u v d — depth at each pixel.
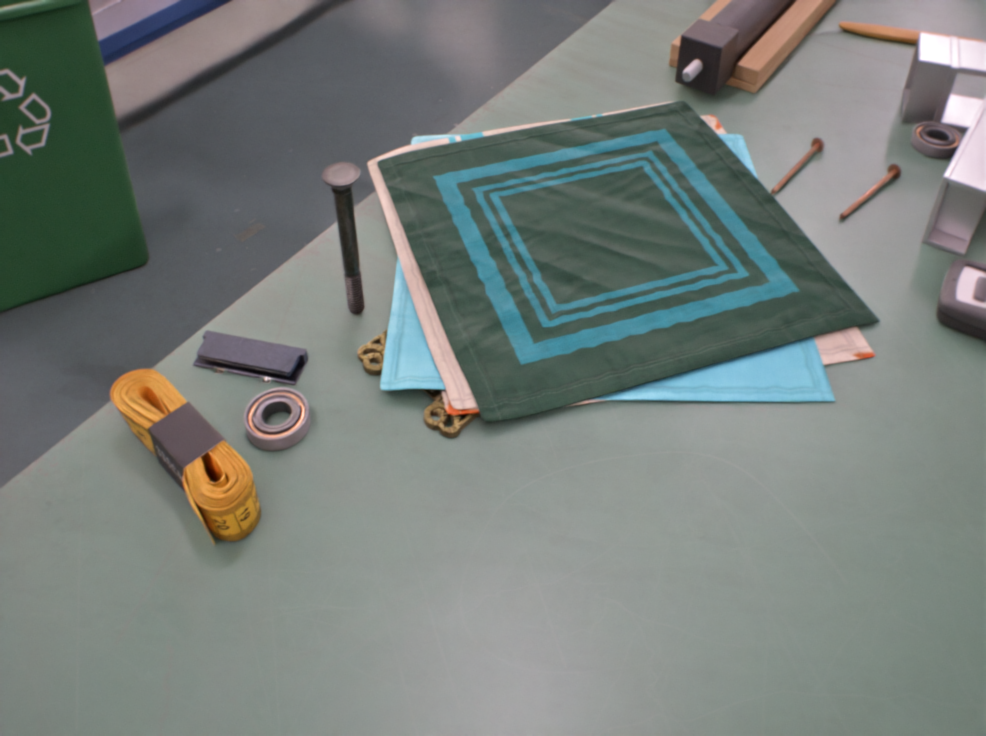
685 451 0.425
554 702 0.341
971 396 0.449
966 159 0.519
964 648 0.356
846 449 0.426
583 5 2.632
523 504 0.404
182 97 2.268
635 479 0.413
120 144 1.655
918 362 0.465
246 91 2.289
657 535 0.392
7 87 1.492
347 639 0.358
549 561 0.383
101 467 0.418
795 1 0.745
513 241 0.527
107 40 1.972
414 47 2.452
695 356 0.462
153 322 1.695
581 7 2.623
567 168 0.579
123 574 0.379
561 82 0.665
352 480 0.413
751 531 0.394
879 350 0.471
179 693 0.343
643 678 0.347
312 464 0.419
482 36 2.497
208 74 2.349
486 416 0.429
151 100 2.258
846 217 0.551
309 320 0.487
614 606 0.369
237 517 0.382
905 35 0.707
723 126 0.623
